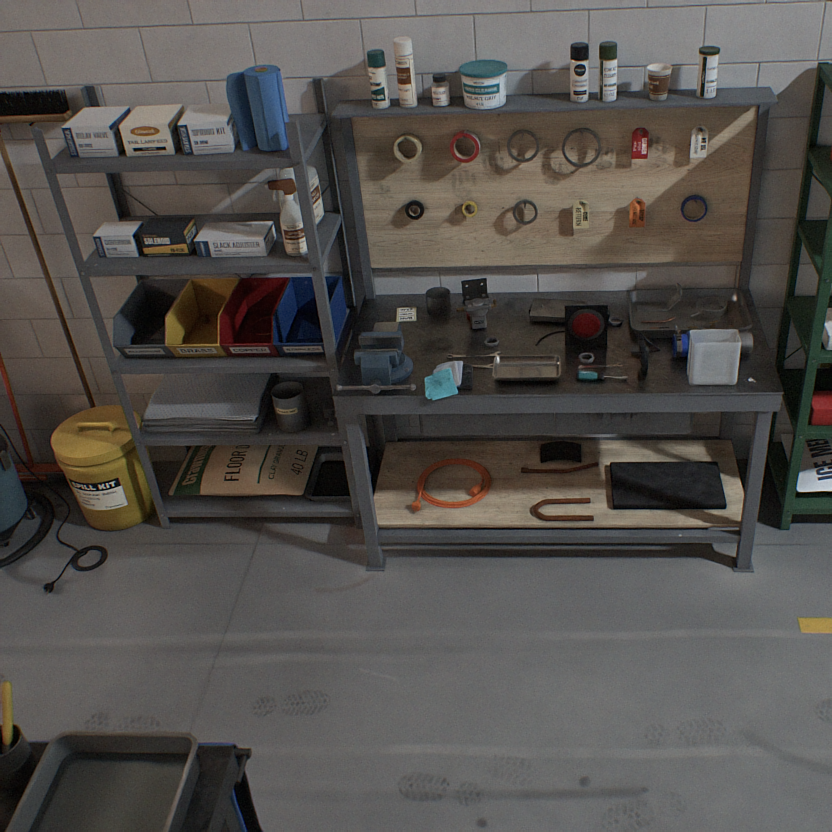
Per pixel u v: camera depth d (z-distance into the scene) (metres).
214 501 4.309
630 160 3.679
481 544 4.146
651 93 3.449
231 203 3.912
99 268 3.580
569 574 3.978
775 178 3.731
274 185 3.444
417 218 3.824
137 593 4.010
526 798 3.172
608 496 4.058
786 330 4.091
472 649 3.686
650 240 3.865
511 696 3.502
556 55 3.508
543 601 3.866
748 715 3.388
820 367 4.162
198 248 3.591
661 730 3.356
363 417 4.501
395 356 3.376
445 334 3.816
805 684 3.482
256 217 3.879
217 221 3.866
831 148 3.494
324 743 3.380
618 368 3.563
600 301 3.967
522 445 4.366
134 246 3.617
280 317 3.844
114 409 4.326
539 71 3.545
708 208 3.774
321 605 3.906
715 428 4.431
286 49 3.547
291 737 3.406
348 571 4.054
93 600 3.990
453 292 4.094
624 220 3.821
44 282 4.172
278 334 3.815
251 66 3.590
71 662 3.730
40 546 4.271
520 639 3.714
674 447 4.302
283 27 3.502
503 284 4.060
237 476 4.256
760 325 3.756
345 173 3.812
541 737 3.357
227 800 2.191
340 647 3.725
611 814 3.112
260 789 3.246
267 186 3.445
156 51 3.576
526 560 4.056
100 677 3.664
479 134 3.652
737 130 3.591
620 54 3.495
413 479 4.210
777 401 3.422
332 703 3.515
